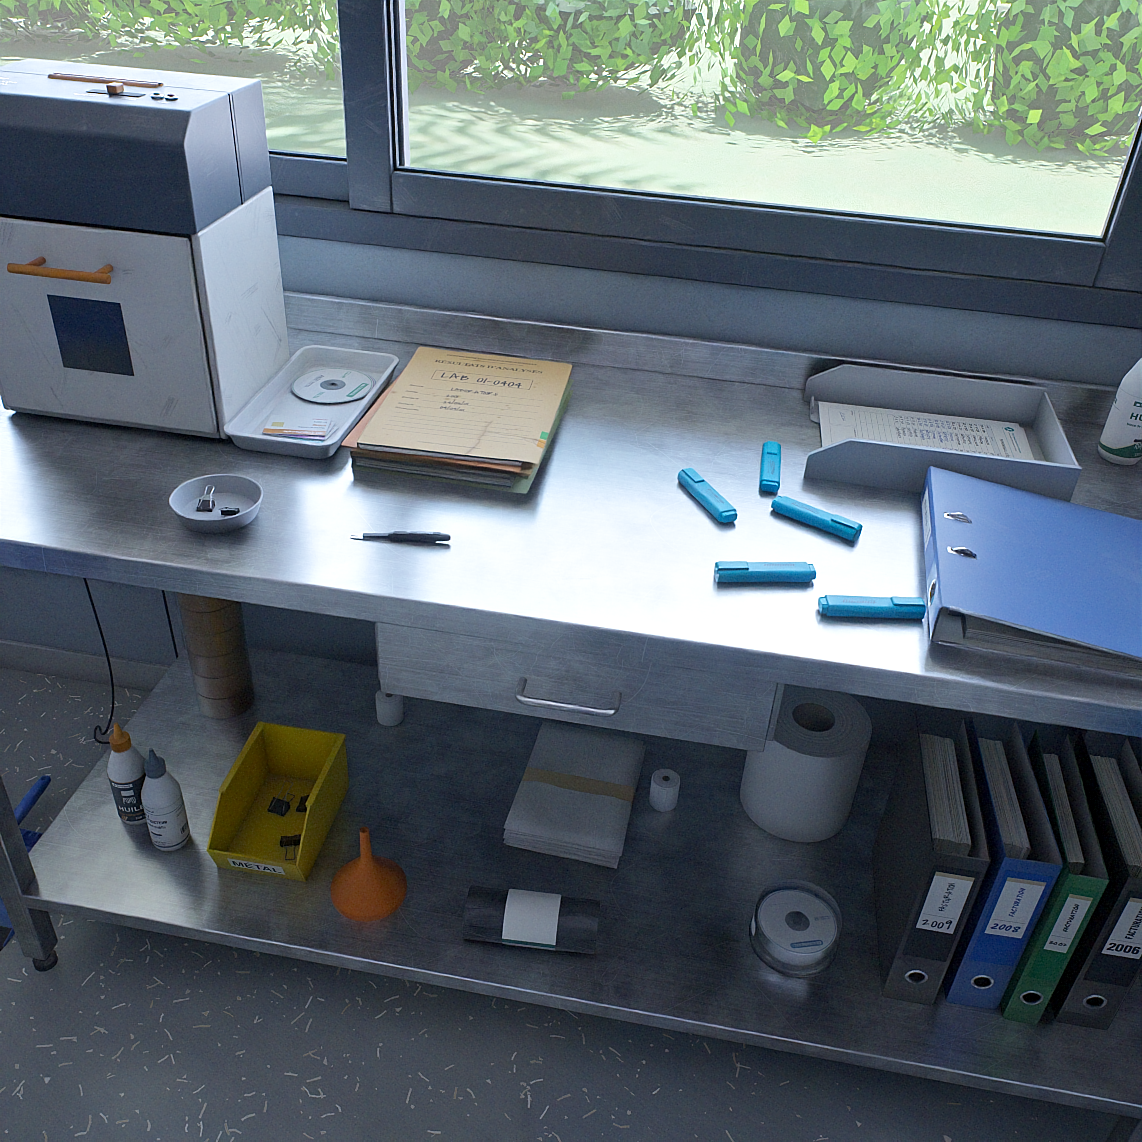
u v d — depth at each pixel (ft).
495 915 5.318
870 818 6.278
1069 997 5.138
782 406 5.432
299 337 5.836
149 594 7.327
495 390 5.073
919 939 5.034
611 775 6.289
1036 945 4.935
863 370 5.353
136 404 4.763
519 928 5.299
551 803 6.081
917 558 4.339
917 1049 5.090
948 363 5.491
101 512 4.316
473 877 5.785
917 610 3.966
